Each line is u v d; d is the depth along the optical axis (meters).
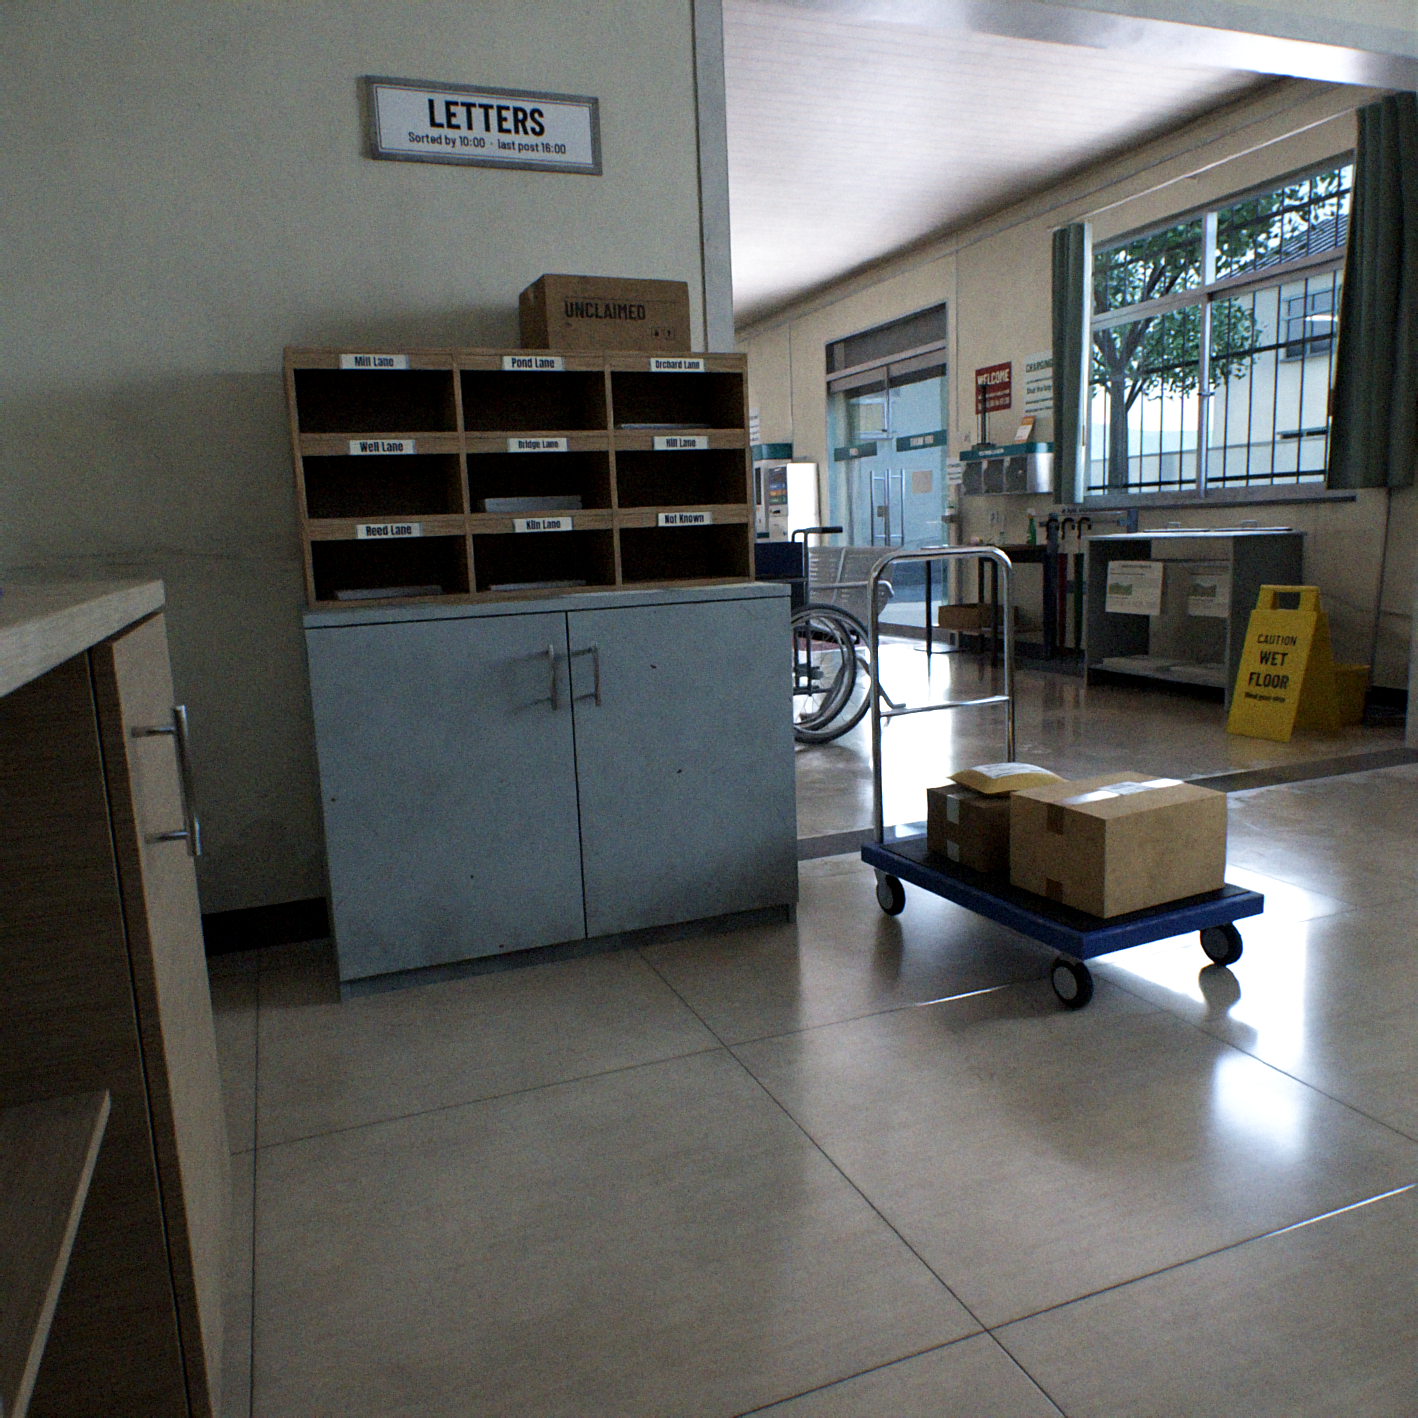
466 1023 2.184
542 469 2.705
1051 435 6.945
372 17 2.461
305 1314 1.378
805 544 4.683
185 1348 1.025
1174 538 5.330
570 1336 1.321
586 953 2.503
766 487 10.249
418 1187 1.638
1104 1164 1.622
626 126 2.690
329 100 2.453
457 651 2.270
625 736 2.425
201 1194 1.133
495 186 2.602
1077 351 6.460
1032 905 2.216
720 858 2.547
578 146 2.649
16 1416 0.609
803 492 9.821
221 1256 1.262
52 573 2.389
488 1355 1.296
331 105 2.456
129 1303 1.000
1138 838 2.134
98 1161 0.974
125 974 0.961
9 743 0.905
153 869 1.026
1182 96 5.336
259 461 2.503
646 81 2.692
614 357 2.456
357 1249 1.501
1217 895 2.228
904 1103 1.815
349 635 2.190
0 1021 0.931
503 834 2.357
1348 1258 1.399
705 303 2.818
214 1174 1.279
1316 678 4.562
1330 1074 1.849
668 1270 1.431
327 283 2.502
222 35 2.364
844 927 2.613
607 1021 2.166
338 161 2.476
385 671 2.224
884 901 2.674
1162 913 2.148
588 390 2.582
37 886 0.927
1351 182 4.787
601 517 2.496
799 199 6.762
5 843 0.914
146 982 0.969
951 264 7.740
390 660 2.225
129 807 0.945
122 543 2.428
